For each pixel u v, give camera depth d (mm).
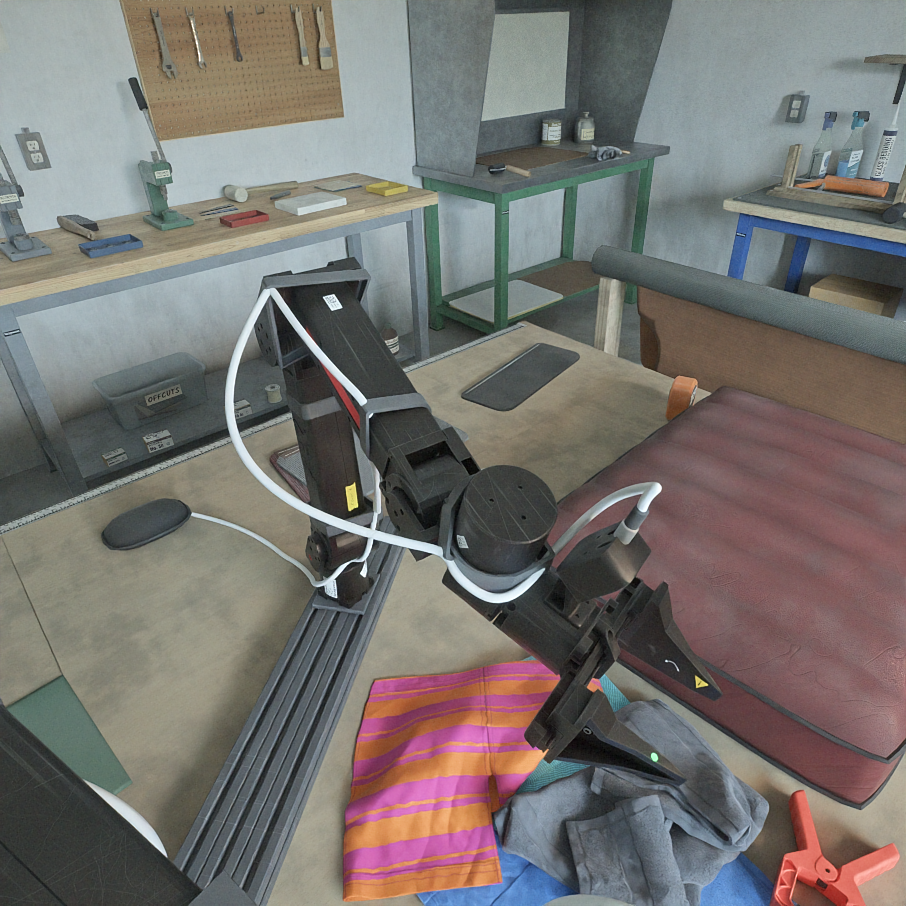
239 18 2557
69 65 2294
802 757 661
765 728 678
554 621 452
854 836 634
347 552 777
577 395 1365
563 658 450
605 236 4197
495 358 1520
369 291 3499
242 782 664
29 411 2575
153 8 2365
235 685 797
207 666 821
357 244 3231
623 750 429
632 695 770
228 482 1145
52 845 236
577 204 4267
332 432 707
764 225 2720
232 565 971
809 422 1027
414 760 680
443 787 660
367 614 844
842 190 2747
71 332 2641
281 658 790
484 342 1592
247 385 2940
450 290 3870
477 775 674
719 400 1111
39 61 2238
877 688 630
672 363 1774
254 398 2838
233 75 2625
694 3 3266
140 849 243
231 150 2757
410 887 602
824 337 1427
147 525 1007
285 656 793
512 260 4105
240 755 691
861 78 2868
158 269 2206
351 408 557
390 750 708
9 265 2080
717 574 757
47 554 1003
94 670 821
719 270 3702
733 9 3145
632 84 3583
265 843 619
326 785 690
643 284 1723
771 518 822
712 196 3570
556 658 452
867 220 2409
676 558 784
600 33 3610
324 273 585
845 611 699
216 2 2485
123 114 2457
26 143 2264
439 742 687
